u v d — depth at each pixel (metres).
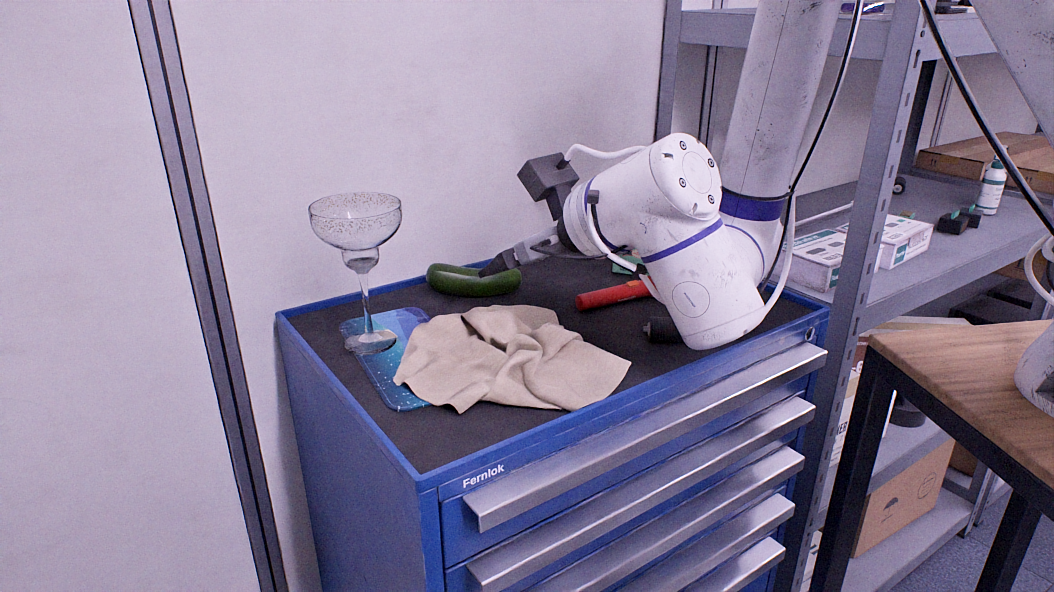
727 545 1.021
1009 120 2.220
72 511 0.947
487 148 1.127
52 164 0.796
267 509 1.121
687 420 0.836
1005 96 2.143
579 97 1.198
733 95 1.423
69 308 0.858
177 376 0.965
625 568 0.872
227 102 0.880
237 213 0.935
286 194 0.964
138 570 1.033
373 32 0.955
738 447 0.933
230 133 0.894
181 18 0.819
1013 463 0.717
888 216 1.341
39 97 0.768
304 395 0.973
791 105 0.767
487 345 0.886
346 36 0.936
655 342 0.939
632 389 0.812
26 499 0.907
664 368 0.876
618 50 1.211
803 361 0.956
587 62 1.182
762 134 0.786
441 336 0.932
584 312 1.024
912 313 2.023
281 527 1.154
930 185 1.731
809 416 1.020
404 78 1.004
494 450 0.710
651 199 0.734
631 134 1.298
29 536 0.926
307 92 0.932
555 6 1.107
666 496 0.869
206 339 0.968
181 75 0.836
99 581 1.004
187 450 1.012
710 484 0.990
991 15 0.543
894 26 0.914
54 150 0.793
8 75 0.746
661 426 0.816
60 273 0.839
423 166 1.071
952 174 1.817
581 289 1.101
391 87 0.997
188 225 0.900
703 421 0.857
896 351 0.890
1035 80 0.539
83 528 0.964
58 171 0.802
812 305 1.032
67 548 0.961
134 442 0.963
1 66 0.740
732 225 0.834
